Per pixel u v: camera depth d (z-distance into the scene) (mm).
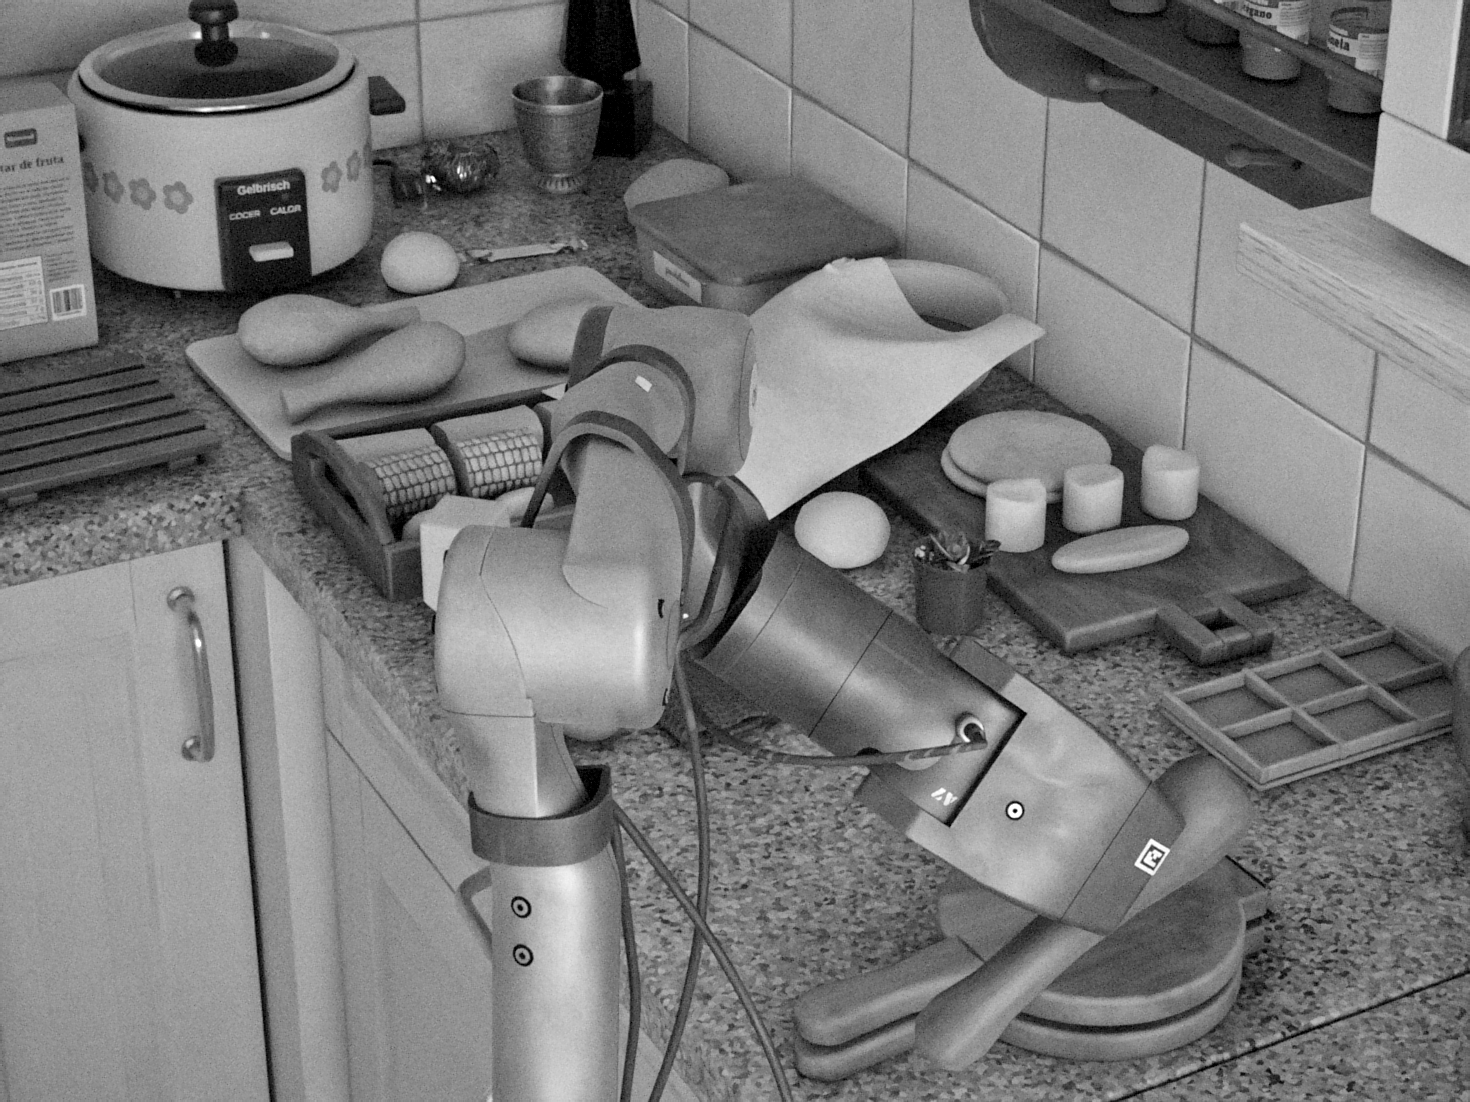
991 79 2295
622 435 1014
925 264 2328
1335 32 1776
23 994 2252
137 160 2347
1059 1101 1527
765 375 2149
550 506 2050
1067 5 1977
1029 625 1978
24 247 2271
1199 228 2094
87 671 2168
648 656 972
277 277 2388
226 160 2343
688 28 2752
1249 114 1804
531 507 1026
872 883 1700
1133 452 2179
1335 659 1917
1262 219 1329
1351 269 1279
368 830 2149
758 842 1734
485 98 2793
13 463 2109
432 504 2052
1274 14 1820
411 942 2127
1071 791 1231
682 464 1135
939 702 1225
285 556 2052
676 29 2771
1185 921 1604
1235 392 2094
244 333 2260
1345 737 1851
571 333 2282
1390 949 1657
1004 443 2136
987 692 1228
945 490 2114
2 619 2111
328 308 2292
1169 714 1871
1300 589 2026
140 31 2592
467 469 2059
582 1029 1027
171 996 2318
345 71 2419
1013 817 1228
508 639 970
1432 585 1943
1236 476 2115
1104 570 2007
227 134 2334
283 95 2359
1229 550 2044
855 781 1797
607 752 1818
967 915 1602
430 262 2436
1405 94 1259
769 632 1212
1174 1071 1553
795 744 1833
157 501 2100
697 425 1158
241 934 2327
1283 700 1868
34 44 2548
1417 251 1300
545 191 2666
